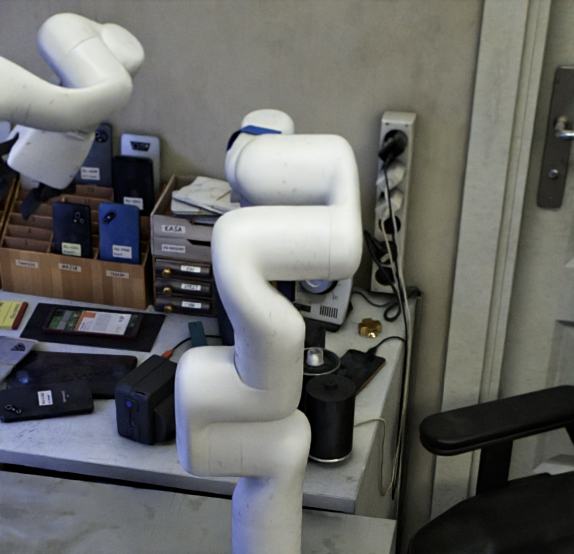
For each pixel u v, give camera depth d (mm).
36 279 2783
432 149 2626
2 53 2714
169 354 2636
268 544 2059
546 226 2722
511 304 2831
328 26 2541
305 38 2562
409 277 2785
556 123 2586
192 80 2656
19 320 2727
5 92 1940
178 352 2653
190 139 2724
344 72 2581
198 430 1934
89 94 1984
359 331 2693
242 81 2634
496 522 2633
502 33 2465
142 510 2331
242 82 2635
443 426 2594
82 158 2207
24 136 2166
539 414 2617
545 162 2644
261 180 1830
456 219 2693
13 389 2536
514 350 2889
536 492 2673
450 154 2623
